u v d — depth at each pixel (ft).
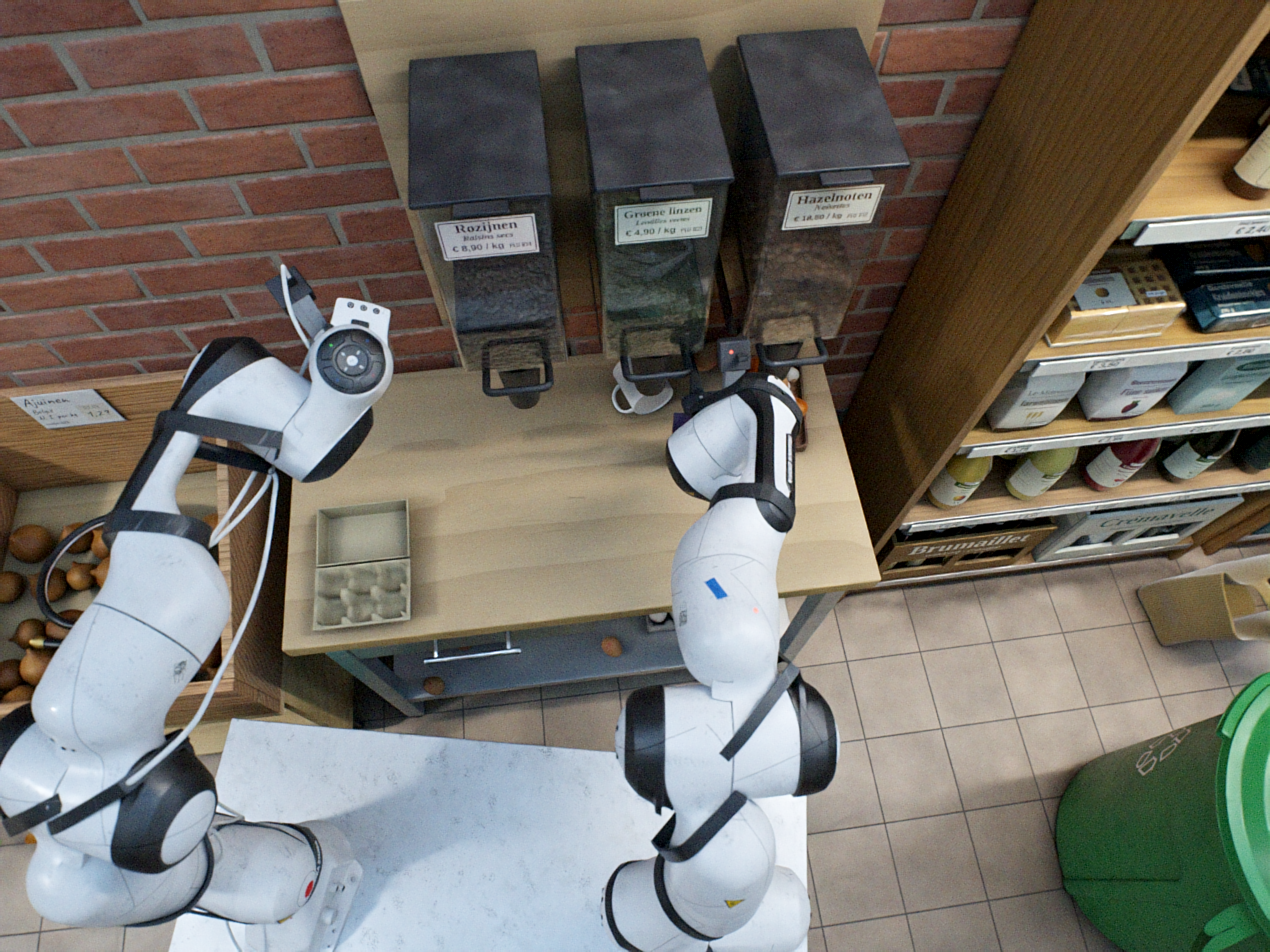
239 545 4.654
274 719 6.320
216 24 3.004
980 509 5.679
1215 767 4.482
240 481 4.764
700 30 3.232
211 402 2.636
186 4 2.916
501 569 4.480
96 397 4.721
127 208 3.700
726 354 3.577
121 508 2.415
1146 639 7.024
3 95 3.119
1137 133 2.798
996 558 6.714
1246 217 3.050
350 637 4.304
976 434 4.656
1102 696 6.804
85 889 2.378
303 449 2.751
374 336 2.763
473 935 4.146
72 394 4.665
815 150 2.933
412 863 4.292
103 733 2.197
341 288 4.381
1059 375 4.218
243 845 3.187
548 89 3.390
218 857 3.143
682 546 2.827
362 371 2.698
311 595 4.403
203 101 3.269
